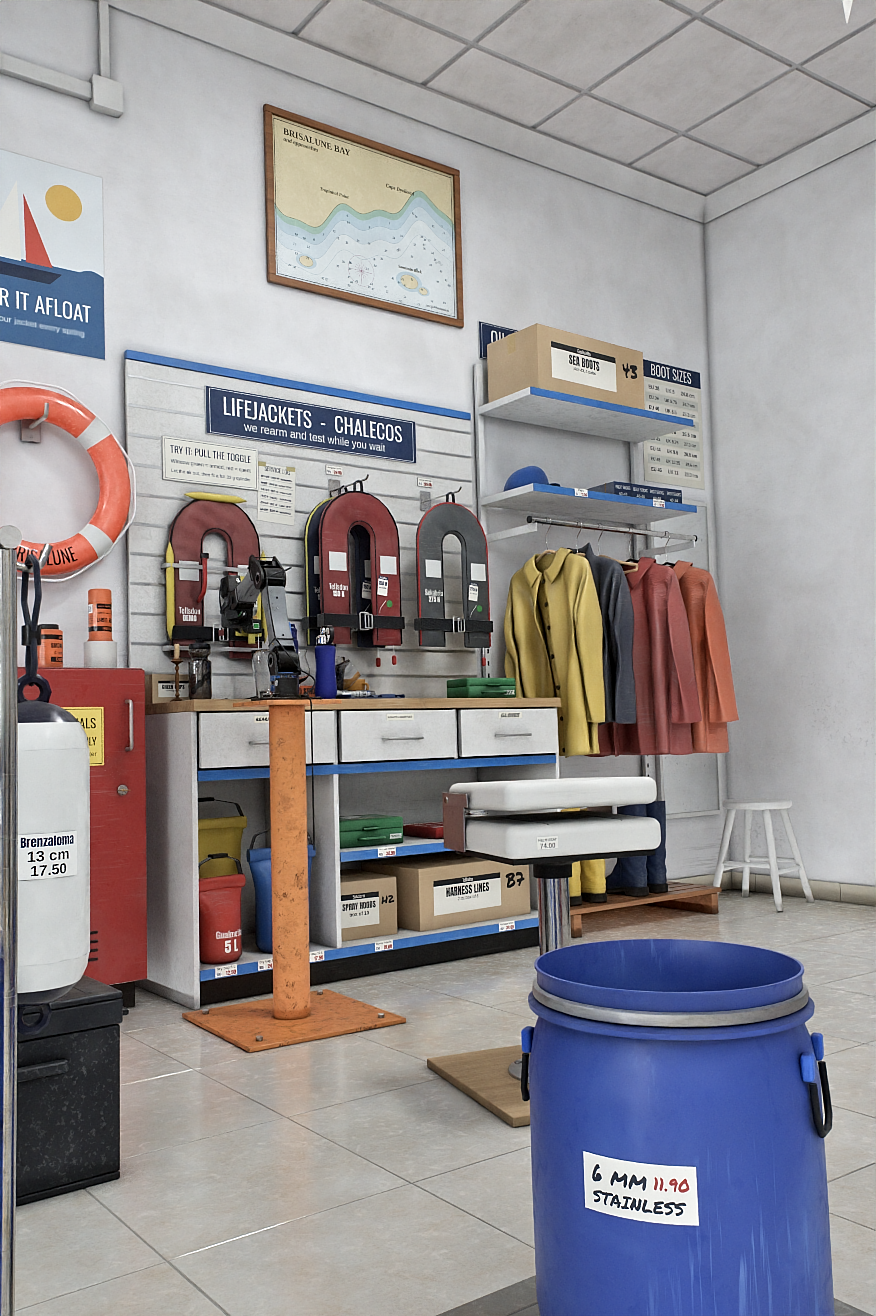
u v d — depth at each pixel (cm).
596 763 502.7
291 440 418.0
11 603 120.7
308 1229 183.5
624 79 457.4
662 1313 123.7
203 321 404.3
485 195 486.6
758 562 539.8
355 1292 162.7
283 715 317.6
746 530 545.8
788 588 526.1
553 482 498.9
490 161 489.5
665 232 553.2
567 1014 133.2
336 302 438.1
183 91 406.1
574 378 461.1
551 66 447.1
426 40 428.2
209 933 342.0
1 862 118.4
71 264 377.3
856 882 496.0
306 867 318.6
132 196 391.9
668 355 548.8
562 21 419.6
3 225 365.2
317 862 372.3
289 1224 185.5
